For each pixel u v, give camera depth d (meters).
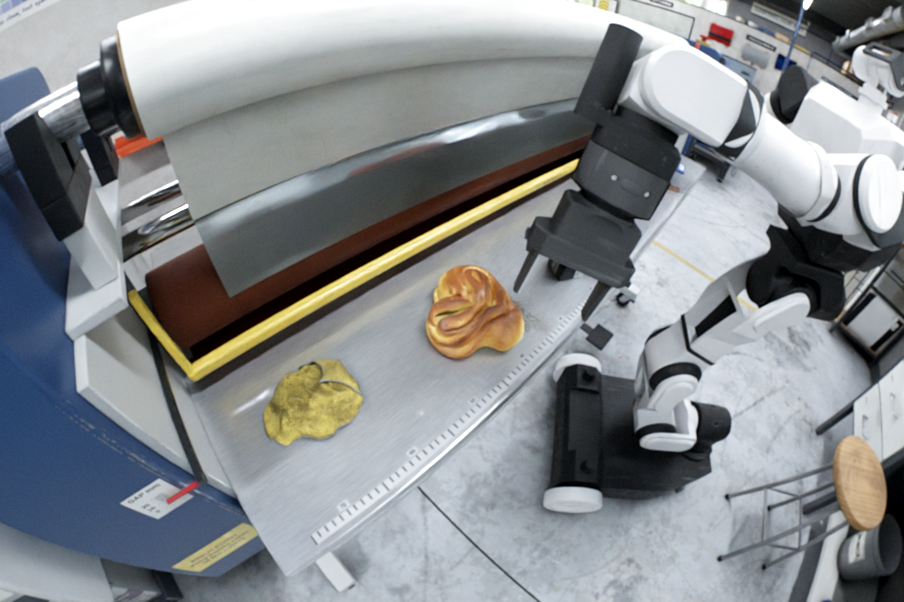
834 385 1.381
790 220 0.485
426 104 0.466
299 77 0.233
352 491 0.340
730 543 0.896
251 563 0.853
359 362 0.460
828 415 1.242
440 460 0.384
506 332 0.468
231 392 0.407
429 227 0.687
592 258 0.332
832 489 0.936
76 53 0.758
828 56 4.369
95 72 0.133
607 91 0.267
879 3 1.585
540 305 0.552
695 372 0.735
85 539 0.160
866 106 0.277
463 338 0.457
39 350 0.121
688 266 2.090
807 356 1.554
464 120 0.553
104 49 0.127
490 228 0.688
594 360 1.318
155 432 0.221
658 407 0.814
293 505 0.320
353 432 0.390
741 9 5.550
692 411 0.994
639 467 1.023
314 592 0.823
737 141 0.215
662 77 0.216
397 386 0.439
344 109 0.379
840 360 1.518
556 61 0.589
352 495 0.337
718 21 4.163
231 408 0.391
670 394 0.764
